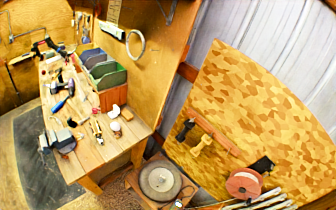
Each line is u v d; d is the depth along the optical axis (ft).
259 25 1.281
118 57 2.951
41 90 2.908
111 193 4.059
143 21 1.958
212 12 1.661
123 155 4.594
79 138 2.387
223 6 1.491
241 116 1.886
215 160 2.624
